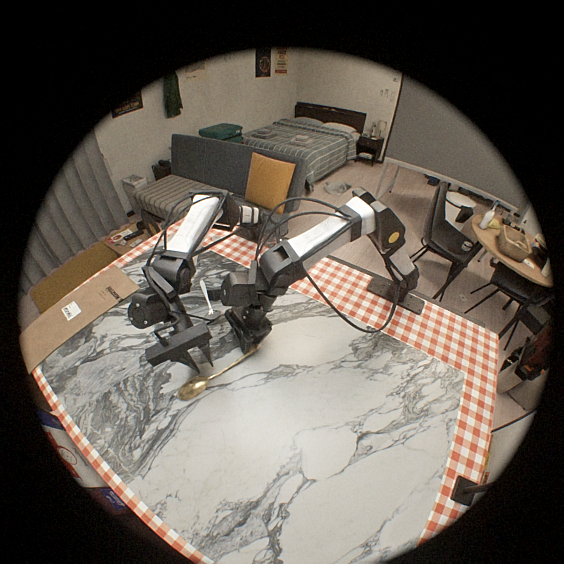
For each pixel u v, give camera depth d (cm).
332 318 73.1
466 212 195.5
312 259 46.4
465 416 55.0
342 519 41.8
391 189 331.5
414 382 60.7
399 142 209.7
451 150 188.3
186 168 242.8
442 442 51.1
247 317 54.9
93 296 74.4
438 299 202.3
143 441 49.2
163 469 46.0
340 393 58.4
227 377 59.9
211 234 98.6
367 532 40.2
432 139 191.5
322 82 366.6
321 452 49.9
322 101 392.1
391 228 45.4
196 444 49.7
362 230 45.3
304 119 397.2
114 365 60.1
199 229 52.0
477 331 72.0
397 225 45.4
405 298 78.3
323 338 68.4
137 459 46.7
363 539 39.3
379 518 41.8
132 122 213.8
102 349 62.8
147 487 43.4
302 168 186.5
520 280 157.8
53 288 191.5
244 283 45.7
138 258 87.7
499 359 165.4
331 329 70.4
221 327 69.4
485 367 63.8
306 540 39.4
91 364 59.8
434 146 194.6
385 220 43.1
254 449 49.8
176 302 50.3
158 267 47.1
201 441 50.2
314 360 63.9
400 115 192.2
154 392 56.4
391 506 43.1
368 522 41.4
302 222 269.6
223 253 90.9
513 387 141.4
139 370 59.8
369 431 52.9
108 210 231.1
